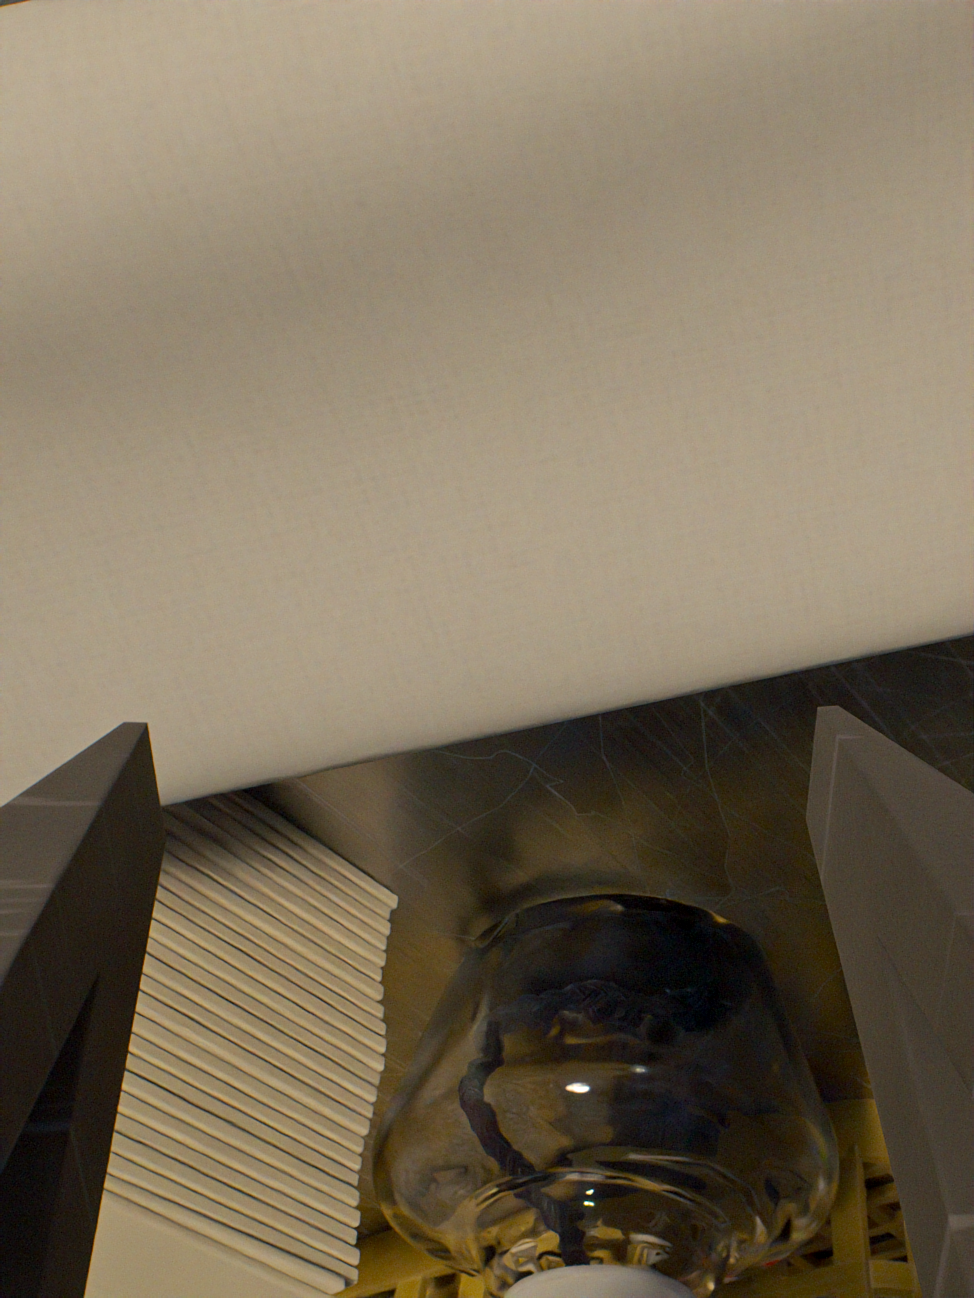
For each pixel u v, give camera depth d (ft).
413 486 0.665
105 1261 0.958
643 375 0.655
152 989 0.975
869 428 0.688
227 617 0.679
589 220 0.597
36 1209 0.373
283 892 1.084
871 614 0.737
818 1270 1.326
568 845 1.141
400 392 0.637
